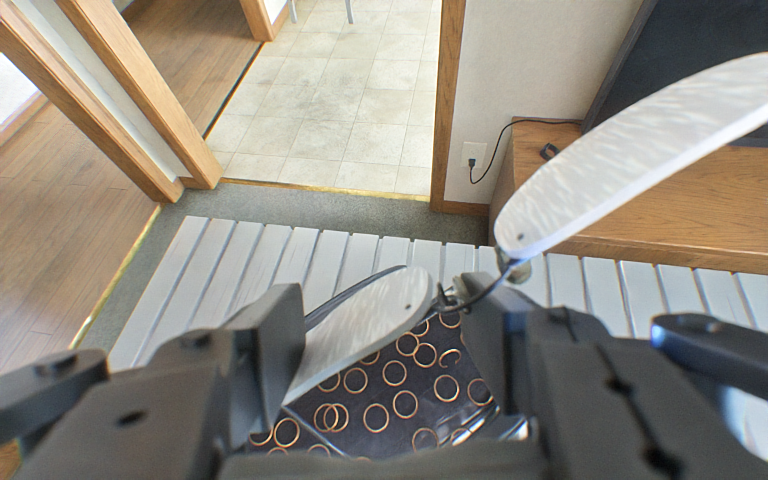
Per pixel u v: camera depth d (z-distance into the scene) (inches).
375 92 83.94
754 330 2.05
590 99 41.44
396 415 11.32
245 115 82.83
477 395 11.53
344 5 107.37
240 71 92.60
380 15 102.71
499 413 8.41
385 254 23.24
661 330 2.14
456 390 11.61
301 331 4.00
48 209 71.41
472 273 3.90
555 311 2.37
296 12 107.18
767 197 35.40
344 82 86.89
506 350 2.72
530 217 2.86
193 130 63.61
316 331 4.37
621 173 2.38
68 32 45.94
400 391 11.62
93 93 51.92
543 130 42.58
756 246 32.70
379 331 3.16
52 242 66.84
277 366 3.08
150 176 63.35
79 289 60.96
